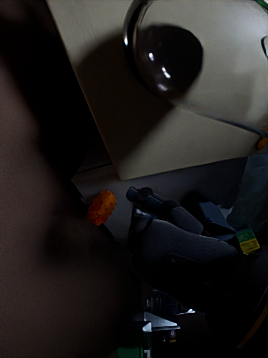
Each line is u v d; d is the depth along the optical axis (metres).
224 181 0.421
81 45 0.137
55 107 0.482
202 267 0.076
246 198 1.780
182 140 0.248
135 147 0.261
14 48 0.244
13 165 0.282
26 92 0.326
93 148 0.555
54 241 0.375
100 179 0.420
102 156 0.477
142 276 0.103
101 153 0.497
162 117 0.219
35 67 0.355
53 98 0.470
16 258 0.238
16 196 0.280
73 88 0.652
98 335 0.399
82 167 0.458
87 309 0.410
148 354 0.439
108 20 0.114
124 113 0.216
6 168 0.261
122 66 0.163
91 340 0.351
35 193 0.344
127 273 0.947
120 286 0.763
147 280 0.100
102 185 0.437
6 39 0.204
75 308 0.357
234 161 0.364
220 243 0.081
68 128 0.569
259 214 2.129
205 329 2.393
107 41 0.136
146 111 0.213
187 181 0.424
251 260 0.059
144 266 0.101
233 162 0.367
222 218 0.440
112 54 0.150
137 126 0.232
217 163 0.372
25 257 0.262
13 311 0.176
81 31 0.122
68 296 0.351
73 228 0.486
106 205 0.392
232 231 0.412
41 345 0.186
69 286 0.373
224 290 0.056
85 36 0.128
